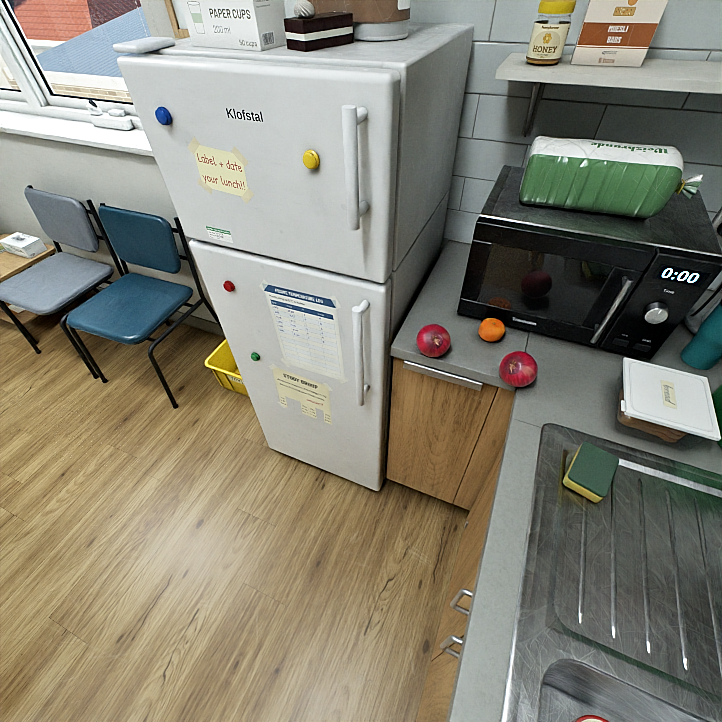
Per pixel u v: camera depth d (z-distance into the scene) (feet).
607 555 2.013
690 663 1.704
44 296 6.103
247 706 3.833
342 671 4.004
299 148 2.192
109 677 4.010
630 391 2.422
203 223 2.936
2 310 7.532
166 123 2.387
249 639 4.209
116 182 5.764
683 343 3.051
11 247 7.044
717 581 1.920
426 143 2.578
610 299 2.674
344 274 2.796
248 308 3.463
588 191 2.563
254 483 5.454
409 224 2.764
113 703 3.869
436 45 2.235
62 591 4.568
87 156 5.628
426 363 3.062
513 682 1.652
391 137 1.980
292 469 5.590
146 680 3.987
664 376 2.501
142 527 5.064
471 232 4.069
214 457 5.751
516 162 3.447
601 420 2.571
